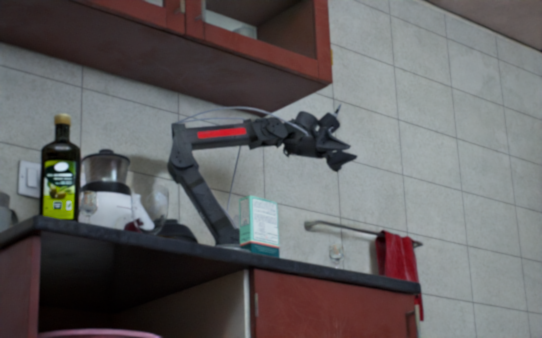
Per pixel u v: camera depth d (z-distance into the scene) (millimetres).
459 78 3956
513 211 3951
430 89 3815
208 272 2307
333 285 2438
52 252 2095
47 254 2107
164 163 2901
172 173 2725
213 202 2679
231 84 2961
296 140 2778
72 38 2655
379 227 3422
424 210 3600
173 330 2442
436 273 3550
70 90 2760
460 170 3801
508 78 4182
